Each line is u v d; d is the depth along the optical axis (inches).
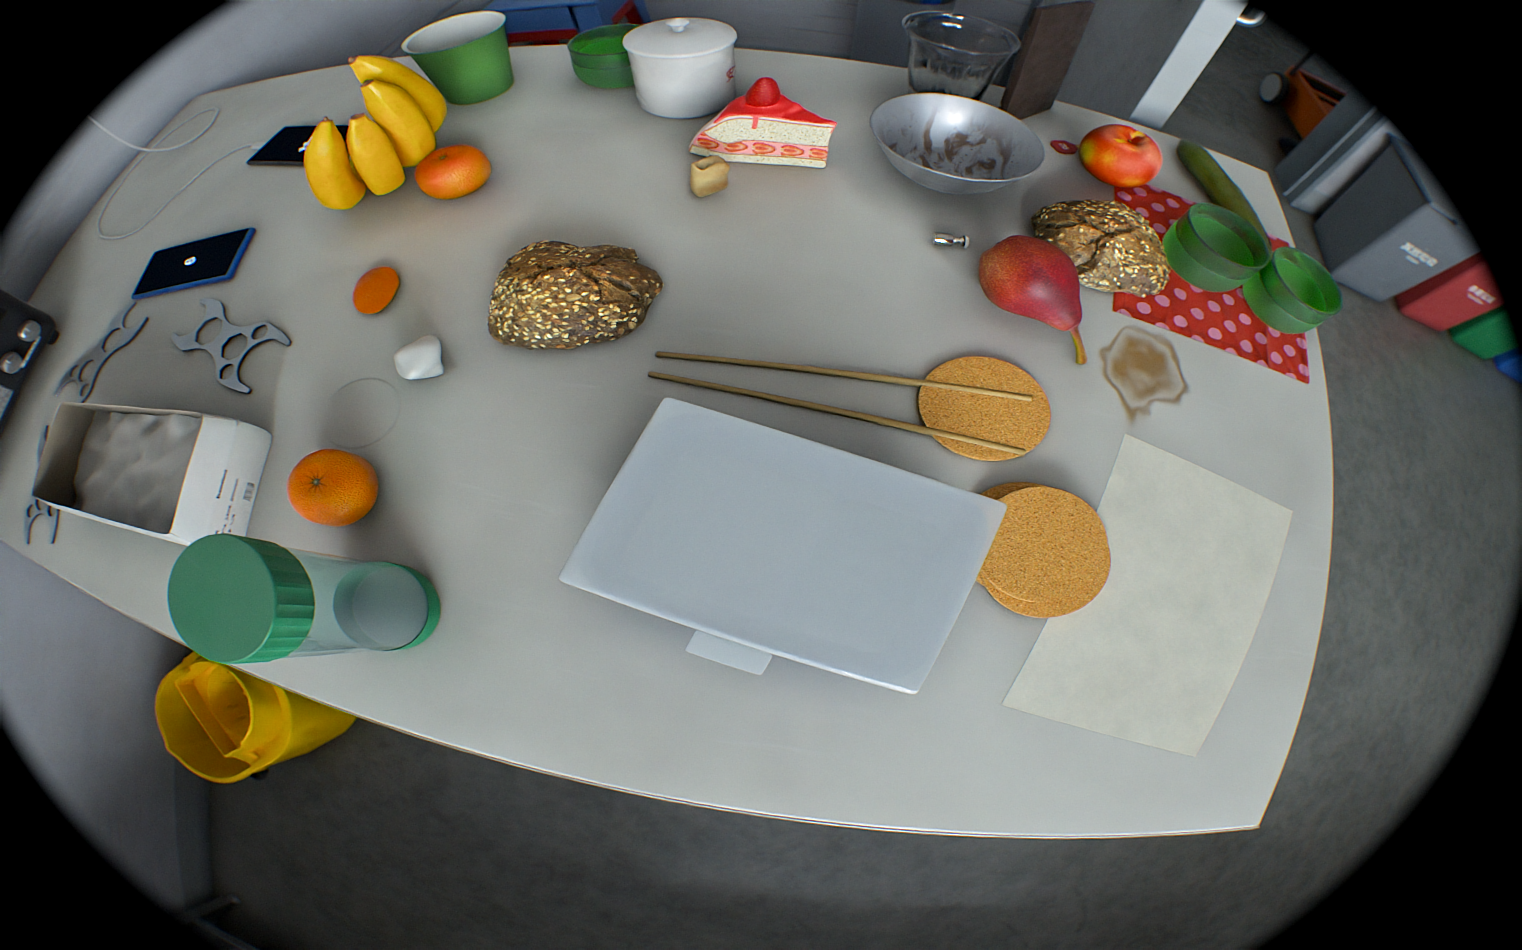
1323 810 36.77
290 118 21.55
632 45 16.50
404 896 37.54
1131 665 14.93
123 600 15.70
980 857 38.39
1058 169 19.32
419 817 39.74
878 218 18.58
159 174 21.34
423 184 17.99
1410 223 36.11
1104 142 16.96
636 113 20.18
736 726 14.85
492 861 38.81
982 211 18.69
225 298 18.60
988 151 18.68
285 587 9.42
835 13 47.05
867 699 14.97
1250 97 61.08
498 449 16.79
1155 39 17.68
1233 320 17.61
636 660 15.32
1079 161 19.48
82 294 19.39
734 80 19.05
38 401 17.95
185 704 35.06
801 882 38.32
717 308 17.76
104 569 15.98
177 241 19.69
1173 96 18.99
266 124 21.60
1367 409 47.22
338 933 35.86
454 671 15.26
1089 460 16.44
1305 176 49.80
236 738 32.24
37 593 24.23
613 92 20.62
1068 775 14.19
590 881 38.45
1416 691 39.17
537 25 40.31
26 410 17.88
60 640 25.95
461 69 18.30
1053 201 18.87
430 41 18.25
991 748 14.51
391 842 39.01
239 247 18.84
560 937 36.82
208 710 32.46
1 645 20.84
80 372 18.07
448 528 16.25
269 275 18.75
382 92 13.55
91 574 15.93
